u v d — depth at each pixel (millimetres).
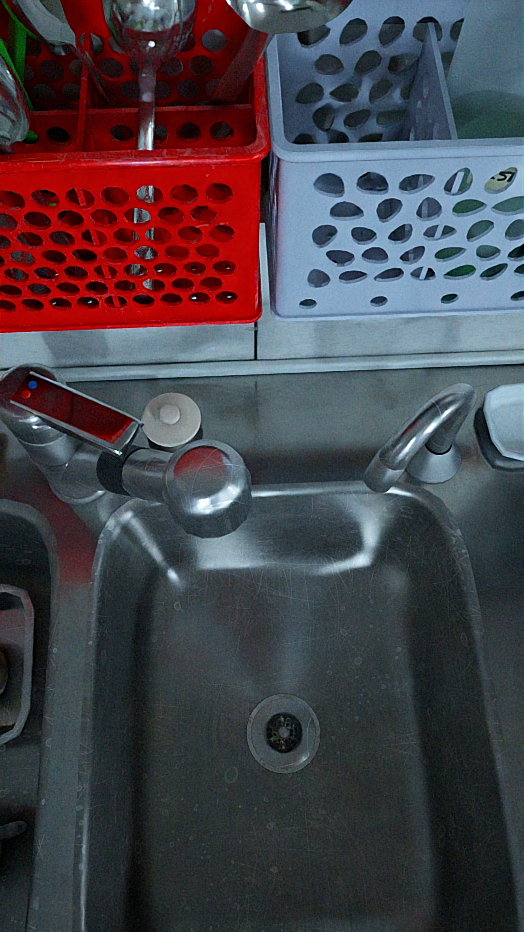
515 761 545
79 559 611
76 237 332
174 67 384
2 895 660
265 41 274
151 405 653
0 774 705
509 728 555
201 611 770
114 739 619
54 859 517
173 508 421
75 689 566
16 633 757
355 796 697
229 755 713
